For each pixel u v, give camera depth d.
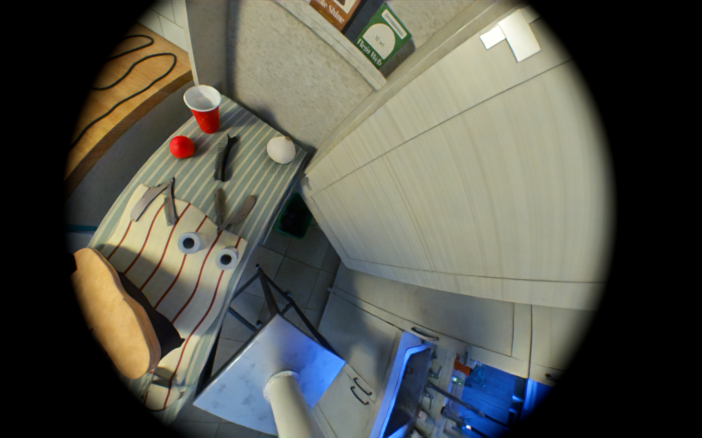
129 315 0.124
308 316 1.235
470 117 0.136
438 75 0.133
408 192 0.253
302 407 0.242
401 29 0.161
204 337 0.242
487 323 0.417
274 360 0.338
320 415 0.644
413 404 0.646
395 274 0.408
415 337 0.698
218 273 0.293
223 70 0.314
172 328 0.187
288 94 0.371
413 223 0.279
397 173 0.249
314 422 0.212
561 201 0.100
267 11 0.191
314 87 0.334
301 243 1.340
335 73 0.289
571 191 0.090
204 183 0.306
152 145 0.318
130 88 0.198
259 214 0.375
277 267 1.176
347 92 0.324
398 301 0.784
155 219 0.232
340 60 0.260
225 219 0.324
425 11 0.145
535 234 0.133
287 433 0.180
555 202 0.106
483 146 0.142
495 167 0.142
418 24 0.165
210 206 0.308
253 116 0.401
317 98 0.361
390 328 0.719
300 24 0.209
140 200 0.214
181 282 0.243
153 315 0.164
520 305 0.356
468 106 0.130
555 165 0.095
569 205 0.095
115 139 0.198
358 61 0.215
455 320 0.515
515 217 0.146
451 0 0.120
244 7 0.184
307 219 1.047
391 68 0.245
